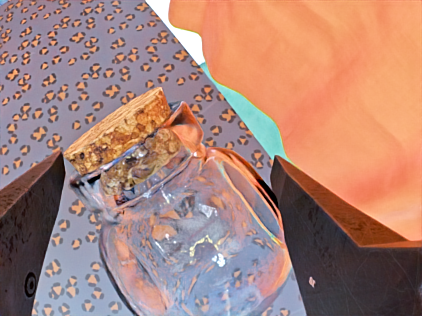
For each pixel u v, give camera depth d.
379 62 0.223
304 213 0.104
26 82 0.387
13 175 0.348
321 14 0.250
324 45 0.274
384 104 0.242
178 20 0.426
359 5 0.219
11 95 0.378
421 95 0.209
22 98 0.379
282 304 0.348
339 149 0.321
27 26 0.414
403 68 0.207
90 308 0.318
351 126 0.287
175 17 0.423
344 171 0.341
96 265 0.334
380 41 0.215
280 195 0.120
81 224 0.345
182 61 0.426
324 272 0.093
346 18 0.237
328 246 0.091
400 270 0.063
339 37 0.256
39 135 0.368
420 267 0.056
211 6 0.367
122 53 0.418
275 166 0.127
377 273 0.070
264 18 0.295
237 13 0.308
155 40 0.431
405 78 0.211
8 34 0.406
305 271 0.104
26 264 0.091
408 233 0.306
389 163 0.278
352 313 0.079
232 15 0.317
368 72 0.238
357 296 0.077
